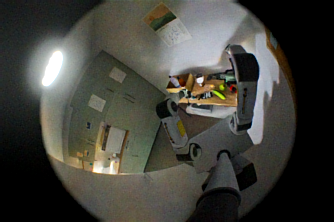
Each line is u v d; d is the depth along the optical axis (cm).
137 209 18.7
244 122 23.6
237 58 12.2
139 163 169.4
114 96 119.5
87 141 95.8
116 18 28.1
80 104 72.4
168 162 161.0
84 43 38.0
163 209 24.2
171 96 41.0
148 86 169.3
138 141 165.6
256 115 47.3
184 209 25.3
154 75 137.6
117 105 125.6
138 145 166.0
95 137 111.1
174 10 25.5
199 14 24.0
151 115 185.6
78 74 79.5
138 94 154.7
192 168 116.0
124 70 123.2
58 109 39.0
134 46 75.7
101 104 102.6
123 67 120.2
